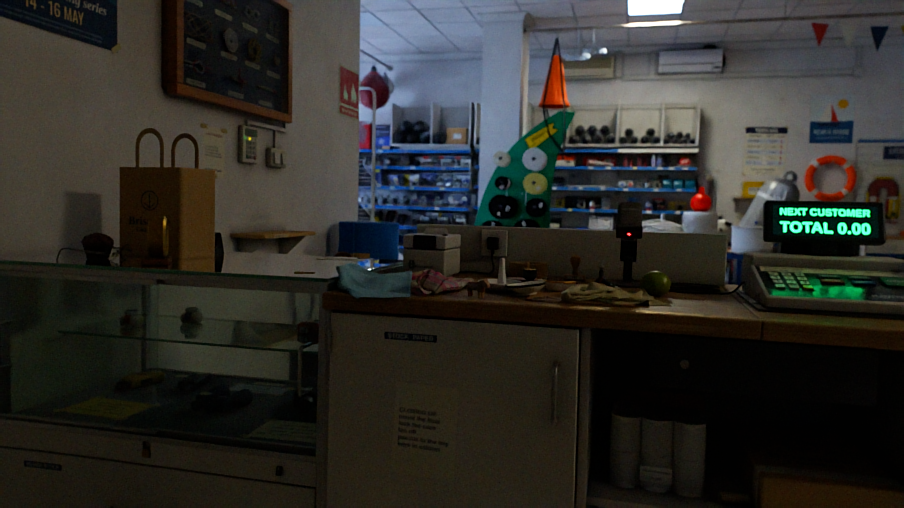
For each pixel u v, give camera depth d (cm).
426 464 151.1
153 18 247.2
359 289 156.7
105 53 225.8
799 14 749.6
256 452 166.0
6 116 191.8
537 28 828.6
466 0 725.0
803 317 138.5
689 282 195.7
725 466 167.5
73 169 214.7
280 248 338.5
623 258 188.4
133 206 203.7
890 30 807.9
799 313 143.3
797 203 170.0
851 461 150.2
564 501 143.8
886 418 156.7
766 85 875.9
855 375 129.5
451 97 979.2
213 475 169.3
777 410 190.5
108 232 229.8
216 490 169.2
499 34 772.0
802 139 868.1
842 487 136.9
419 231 215.3
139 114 241.9
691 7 732.2
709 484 156.1
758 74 875.0
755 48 876.1
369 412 154.1
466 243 211.6
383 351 152.6
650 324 137.7
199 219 203.3
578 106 935.1
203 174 204.0
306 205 365.2
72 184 214.5
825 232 166.8
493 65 775.1
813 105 863.3
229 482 168.2
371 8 764.9
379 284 161.8
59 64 208.3
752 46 875.6
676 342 137.2
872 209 165.6
